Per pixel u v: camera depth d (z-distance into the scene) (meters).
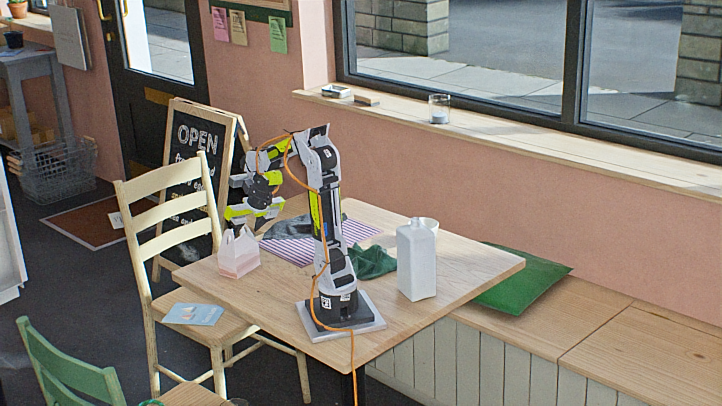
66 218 4.659
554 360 2.448
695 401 2.234
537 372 2.539
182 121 3.724
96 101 4.967
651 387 2.296
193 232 2.991
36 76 5.018
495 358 2.646
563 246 2.883
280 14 3.537
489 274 2.304
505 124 3.057
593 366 2.395
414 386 2.976
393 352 2.999
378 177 3.437
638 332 2.547
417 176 3.277
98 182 5.159
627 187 2.641
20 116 4.989
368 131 3.397
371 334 2.050
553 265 2.827
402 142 3.280
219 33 3.870
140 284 2.829
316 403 3.038
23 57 4.910
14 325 3.635
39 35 5.232
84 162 5.116
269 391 3.116
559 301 2.732
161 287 3.890
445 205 3.218
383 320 2.080
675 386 2.296
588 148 2.790
